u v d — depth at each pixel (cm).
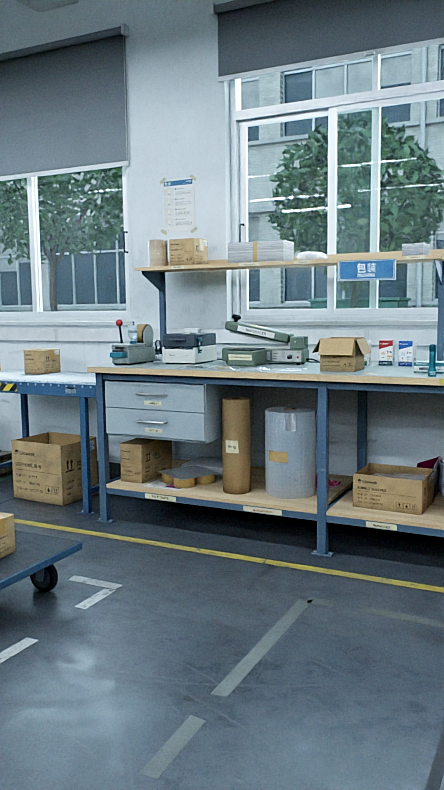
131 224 416.5
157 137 401.9
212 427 332.4
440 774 163.5
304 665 213.9
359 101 355.5
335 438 375.3
